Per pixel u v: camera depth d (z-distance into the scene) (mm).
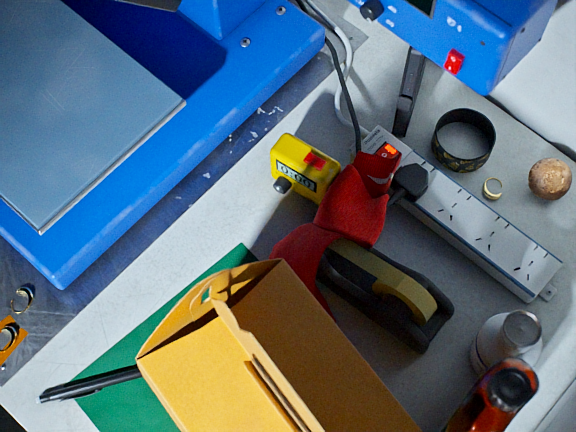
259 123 1011
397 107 939
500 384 671
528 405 877
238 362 702
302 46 995
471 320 913
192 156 948
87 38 922
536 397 880
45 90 896
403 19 727
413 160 957
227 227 958
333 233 884
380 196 919
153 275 936
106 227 904
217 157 993
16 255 945
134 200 917
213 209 967
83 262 907
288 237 921
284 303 740
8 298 925
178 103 893
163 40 999
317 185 917
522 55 729
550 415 824
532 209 965
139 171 930
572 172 984
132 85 898
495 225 925
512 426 868
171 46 995
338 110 1003
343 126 1010
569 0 818
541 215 962
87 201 916
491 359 838
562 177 946
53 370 894
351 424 692
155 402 879
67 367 895
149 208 948
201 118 956
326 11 1075
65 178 854
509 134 1004
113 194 919
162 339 738
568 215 962
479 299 923
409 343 889
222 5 944
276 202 970
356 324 912
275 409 687
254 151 997
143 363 729
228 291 741
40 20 932
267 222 961
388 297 871
